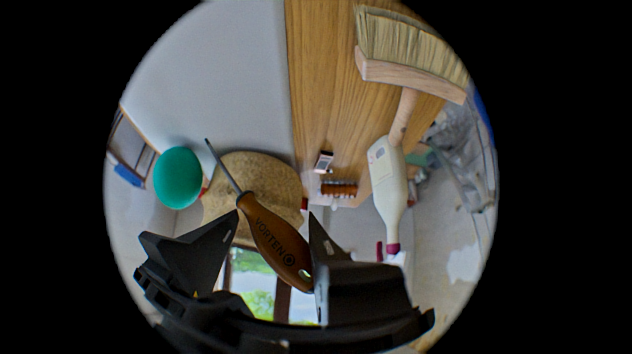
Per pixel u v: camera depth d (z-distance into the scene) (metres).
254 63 0.187
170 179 0.303
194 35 0.118
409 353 0.830
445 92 0.112
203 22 0.103
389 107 0.231
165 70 0.155
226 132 0.338
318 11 0.111
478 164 0.747
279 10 0.111
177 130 0.321
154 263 0.054
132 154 0.978
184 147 0.371
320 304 0.061
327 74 0.200
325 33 0.140
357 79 0.199
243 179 0.344
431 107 0.196
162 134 0.329
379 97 0.219
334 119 0.285
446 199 1.277
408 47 0.091
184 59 0.152
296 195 0.425
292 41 0.155
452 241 1.061
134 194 1.062
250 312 0.058
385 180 0.277
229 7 0.094
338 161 0.413
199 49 0.145
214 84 0.215
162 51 0.115
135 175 0.812
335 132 0.317
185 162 0.339
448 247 1.105
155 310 0.986
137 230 1.077
